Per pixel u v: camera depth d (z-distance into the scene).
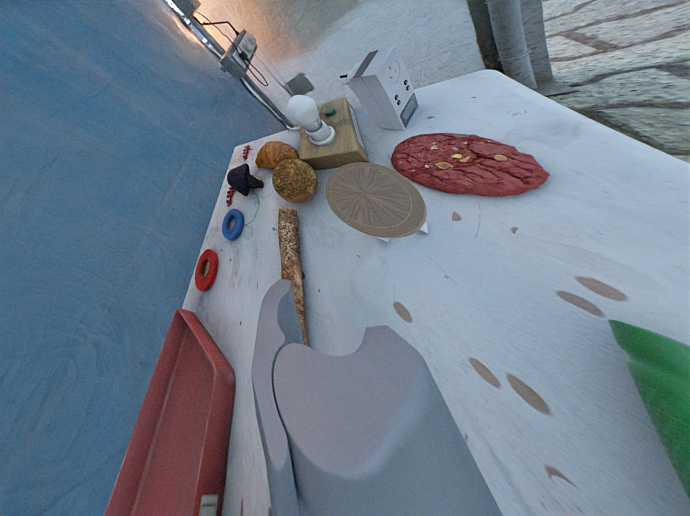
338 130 0.348
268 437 0.113
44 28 0.577
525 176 0.217
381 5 0.766
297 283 0.267
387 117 0.311
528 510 0.166
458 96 0.303
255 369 0.135
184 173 0.708
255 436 0.249
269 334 0.152
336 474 0.105
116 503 0.299
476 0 0.714
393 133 0.324
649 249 0.184
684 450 0.145
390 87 0.276
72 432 0.407
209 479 0.244
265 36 0.955
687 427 0.146
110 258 0.492
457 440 0.136
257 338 0.151
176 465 0.292
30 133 0.471
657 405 0.151
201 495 0.238
